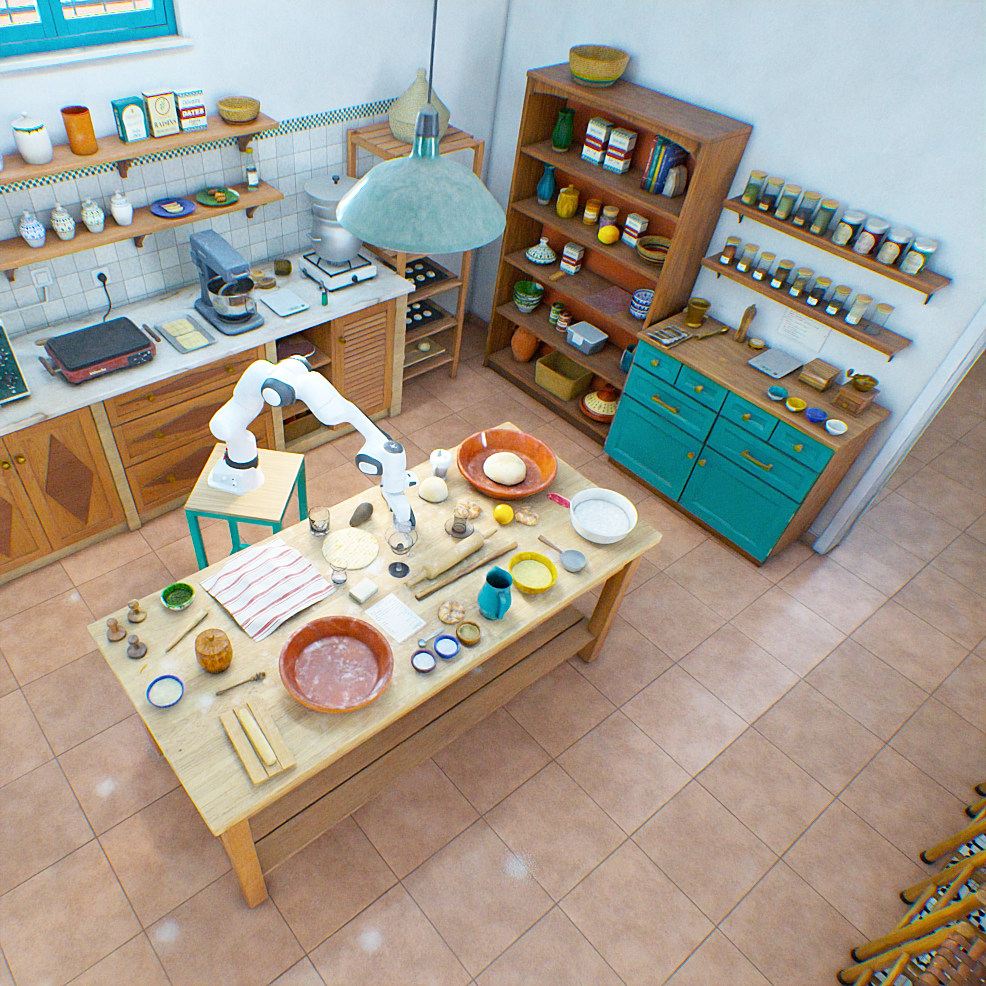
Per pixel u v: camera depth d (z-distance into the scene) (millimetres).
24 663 3265
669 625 3556
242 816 2024
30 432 3121
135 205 3400
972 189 2753
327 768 2779
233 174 3596
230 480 2936
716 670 3391
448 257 4853
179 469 3759
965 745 3182
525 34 3963
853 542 3989
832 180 3108
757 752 3118
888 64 2787
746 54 3156
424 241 1516
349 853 2767
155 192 3419
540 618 2524
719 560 3858
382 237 1528
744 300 3648
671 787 2996
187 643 2372
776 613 3633
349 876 2711
